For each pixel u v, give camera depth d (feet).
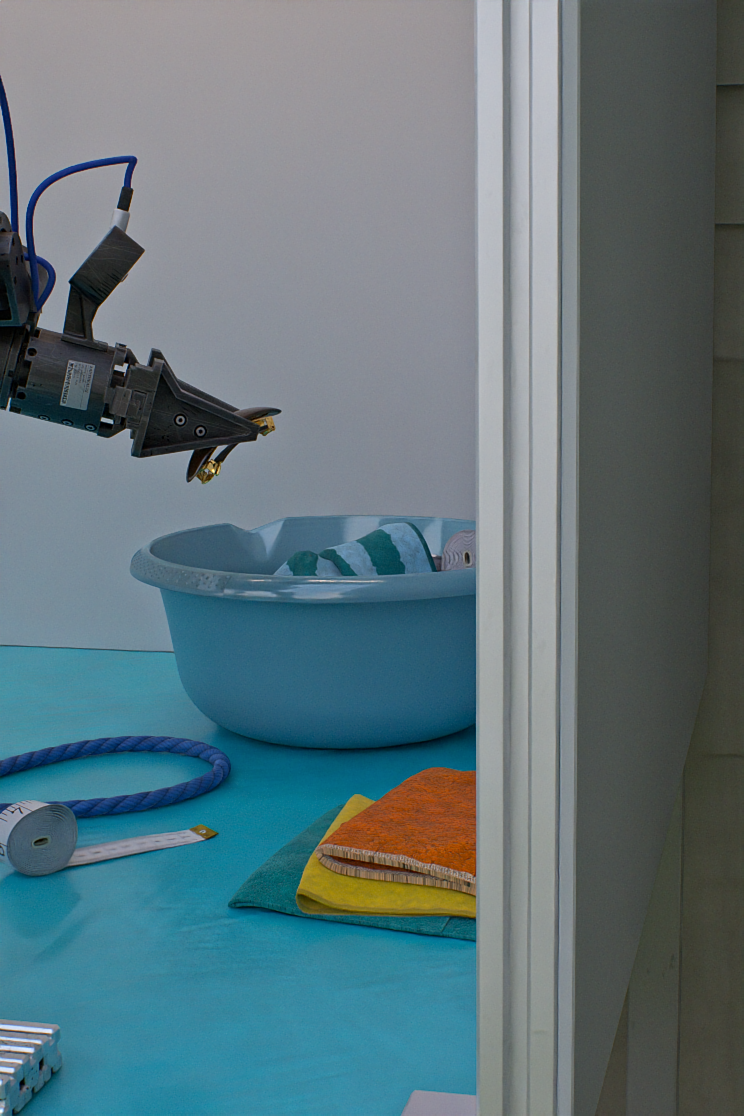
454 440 5.118
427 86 4.986
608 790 2.507
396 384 5.131
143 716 4.652
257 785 4.033
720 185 5.129
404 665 4.150
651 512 3.085
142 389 3.745
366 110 5.034
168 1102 2.513
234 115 5.119
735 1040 5.508
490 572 2.130
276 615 4.113
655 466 3.143
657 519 3.213
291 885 3.277
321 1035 2.728
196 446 3.857
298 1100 2.516
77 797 3.955
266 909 3.263
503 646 2.140
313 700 4.162
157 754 4.294
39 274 4.032
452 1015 2.796
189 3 5.099
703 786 5.416
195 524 5.327
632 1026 5.080
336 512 5.226
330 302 5.138
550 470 2.096
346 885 3.240
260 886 3.279
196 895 3.338
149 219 5.220
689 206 3.860
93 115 5.211
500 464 2.108
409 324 5.097
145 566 4.326
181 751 4.273
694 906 5.478
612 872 2.593
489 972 2.205
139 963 3.016
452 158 5.000
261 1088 2.554
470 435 5.105
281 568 4.640
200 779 3.957
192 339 5.245
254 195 5.141
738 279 5.169
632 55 2.596
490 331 2.088
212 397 4.067
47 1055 2.570
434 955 3.039
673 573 3.638
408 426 5.141
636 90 2.664
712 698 5.359
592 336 2.192
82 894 3.348
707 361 4.666
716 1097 5.530
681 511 3.826
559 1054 2.201
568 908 2.170
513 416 2.119
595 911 2.387
